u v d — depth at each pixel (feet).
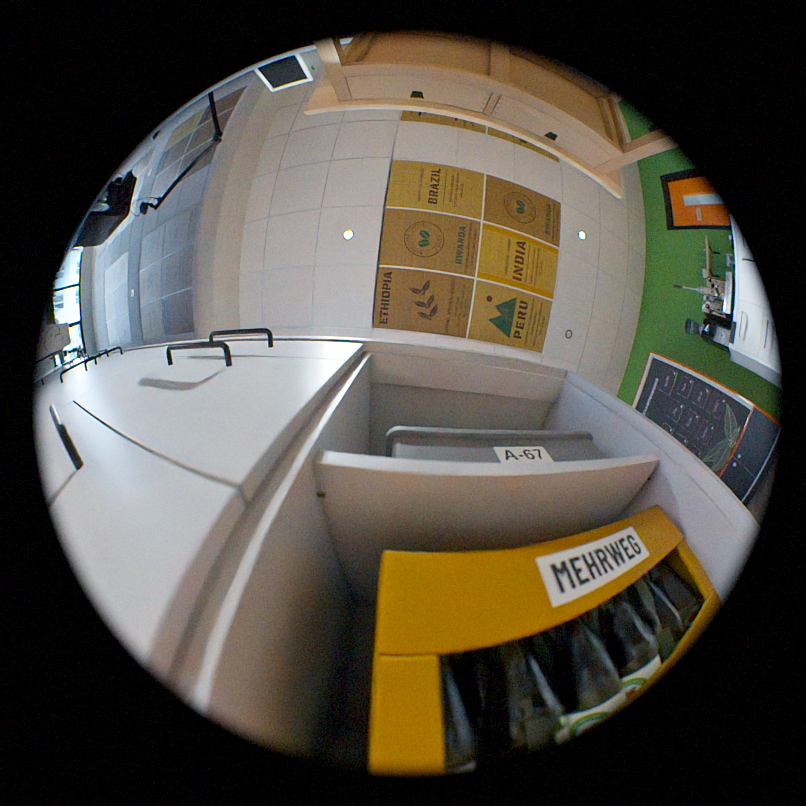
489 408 1.847
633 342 6.416
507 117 0.593
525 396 1.728
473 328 6.639
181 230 4.001
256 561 0.253
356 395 1.175
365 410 1.580
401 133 3.419
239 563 0.231
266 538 0.300
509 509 0.668
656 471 0.652
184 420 0.442
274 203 4.424
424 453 0.908
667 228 2.556
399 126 3.242
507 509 0.667
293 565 0.392
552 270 5.582
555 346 6.764
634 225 3.886
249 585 0.214
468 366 1.618
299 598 0.384
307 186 4.286
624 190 3.119
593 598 0.263
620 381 7.296
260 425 0.501
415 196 4.717
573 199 4.100
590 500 0.701
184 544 0.171
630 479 0.674
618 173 0.647
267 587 0.263
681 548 0.257
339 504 0.640
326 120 2.828
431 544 0.758
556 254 5.296
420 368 1.627
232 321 5.859
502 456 0.905
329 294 6.088
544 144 0.725
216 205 3.165
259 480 0.389
